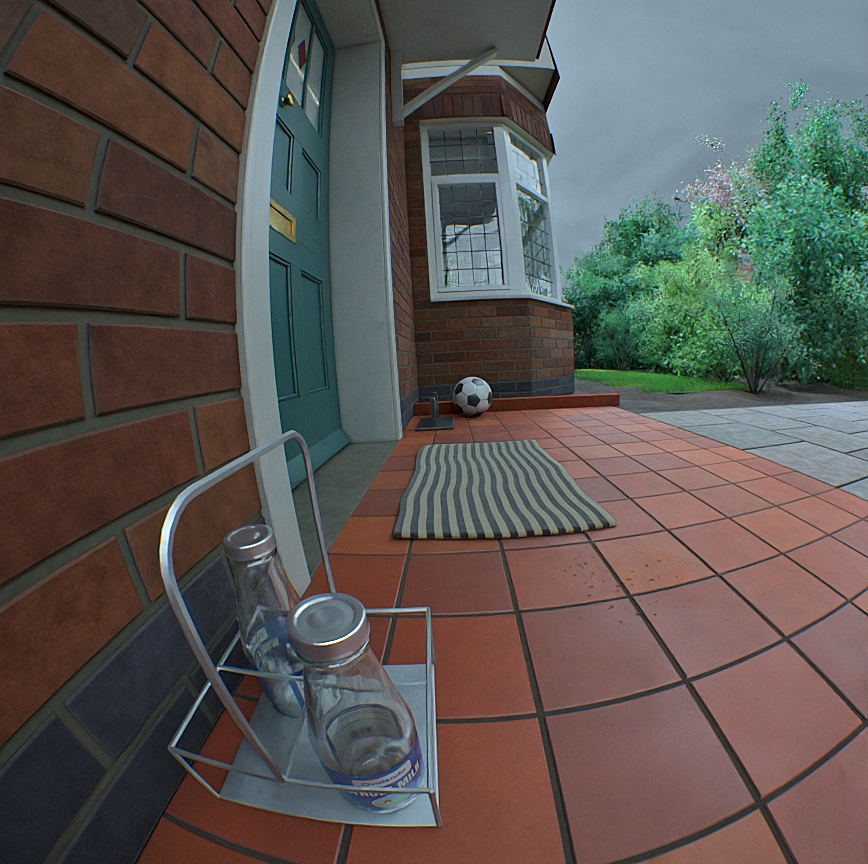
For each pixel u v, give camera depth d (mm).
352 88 1133
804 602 268
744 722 166
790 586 307
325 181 1196
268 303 406
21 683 65
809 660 188
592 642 329
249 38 244
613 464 939
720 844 71
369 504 788
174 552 233
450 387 2393
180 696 190
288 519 439
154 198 197
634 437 1219
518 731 232
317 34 876
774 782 94
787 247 1801
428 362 2364
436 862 117
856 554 293
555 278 2700
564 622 370
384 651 349
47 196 100
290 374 991
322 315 1244
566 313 2694
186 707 191
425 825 146
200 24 157
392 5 989
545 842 124
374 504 787
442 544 592
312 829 136
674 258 7377
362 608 162
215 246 296
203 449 291
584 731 219
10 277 89
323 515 727
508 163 2143
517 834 135
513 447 1187
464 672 312
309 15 751
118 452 188
